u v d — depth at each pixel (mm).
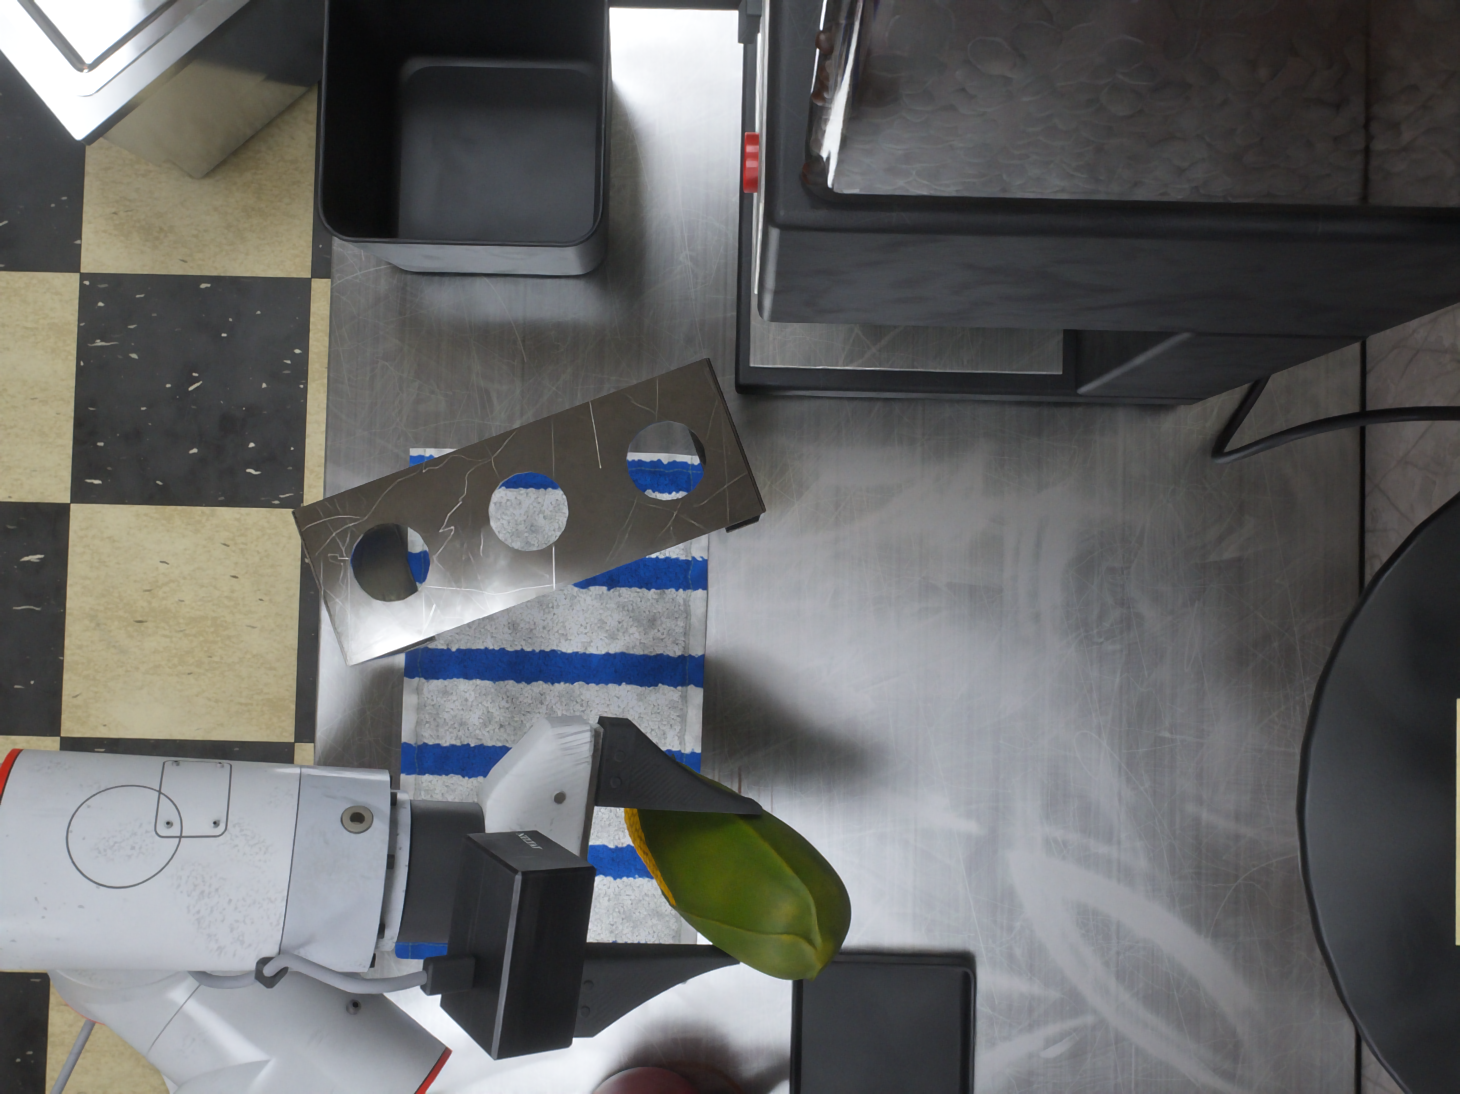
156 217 1673
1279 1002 745
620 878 745
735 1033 745
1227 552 754
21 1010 1638
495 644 750
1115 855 748
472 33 735
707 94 765
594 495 647
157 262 1671
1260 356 580
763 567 755
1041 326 524
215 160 1650
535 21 720
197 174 1647
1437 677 315
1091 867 748
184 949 460
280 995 536
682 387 649
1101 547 754
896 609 754
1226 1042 744
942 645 753
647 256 762
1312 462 756
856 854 749
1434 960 313
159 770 474
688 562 751
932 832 749
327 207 669
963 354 716
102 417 1664
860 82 306
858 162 341
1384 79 277
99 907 444
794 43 385
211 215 1673
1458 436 657
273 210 1673
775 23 387
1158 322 510
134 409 1664
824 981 743
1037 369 716
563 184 759
